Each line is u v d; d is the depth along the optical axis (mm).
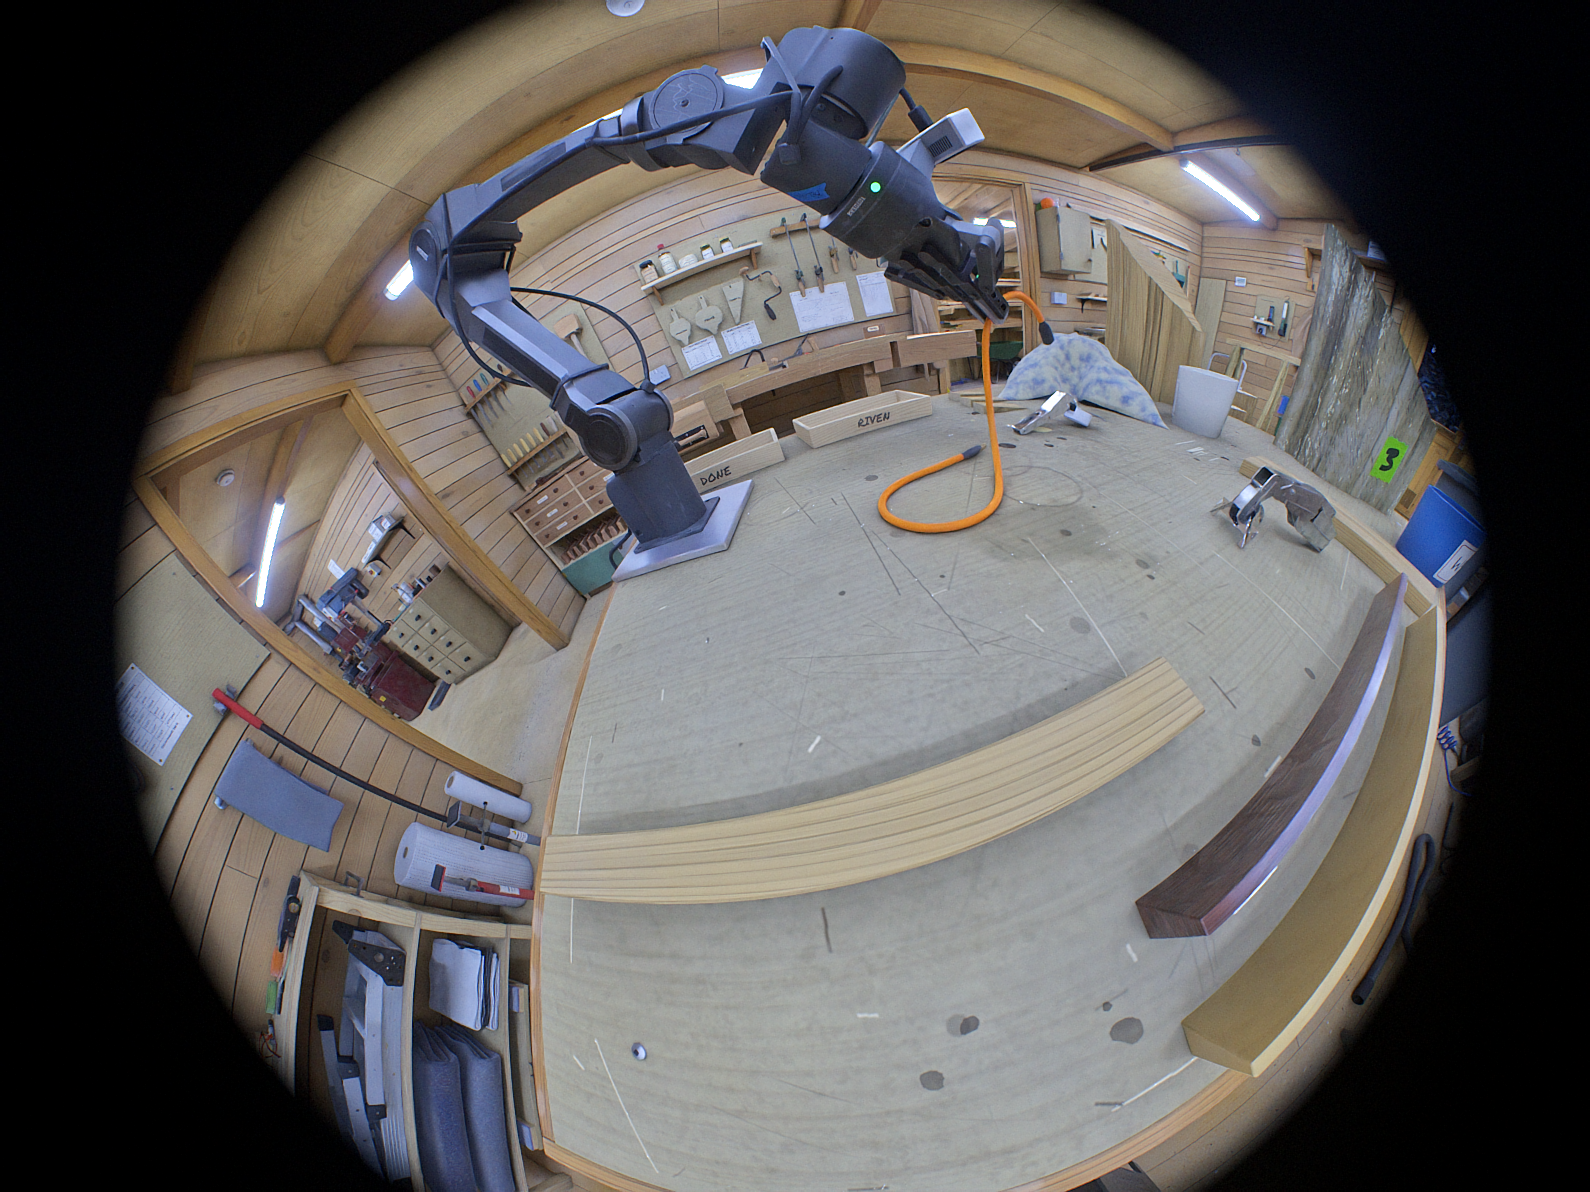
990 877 82
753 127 58
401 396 720
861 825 91
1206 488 154
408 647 1752
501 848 901
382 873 391
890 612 176
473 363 1034
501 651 2253
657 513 295
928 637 157
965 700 129
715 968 82
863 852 85
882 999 65
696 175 701
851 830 91
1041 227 907
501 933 518
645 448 251
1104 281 1125
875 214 103
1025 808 78
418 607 1569
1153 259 164
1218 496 144
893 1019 59
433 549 1701
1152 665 86
